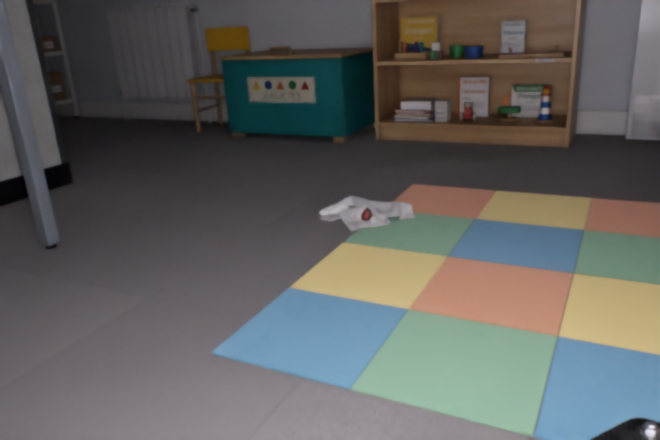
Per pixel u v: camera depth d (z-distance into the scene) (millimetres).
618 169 2165
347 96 2845
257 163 2589
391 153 2619
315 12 3183
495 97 2875
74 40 4062
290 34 3295
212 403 987
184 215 1953
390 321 1200
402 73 3049
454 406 935
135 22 3629
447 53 2911
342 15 3119
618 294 1253
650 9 2379
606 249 1478
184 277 1479
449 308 1237
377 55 2776
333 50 2999
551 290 1287
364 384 1003
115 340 1204
